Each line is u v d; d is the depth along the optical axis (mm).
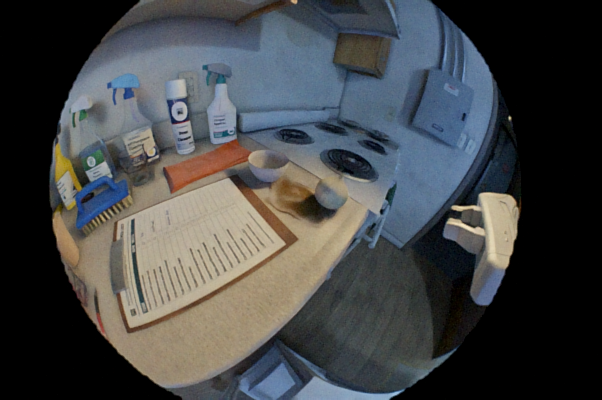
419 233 1027
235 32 361
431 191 871
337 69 887
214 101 406
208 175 340
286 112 710
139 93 274
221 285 158
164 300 120
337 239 244
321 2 369
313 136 687
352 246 404
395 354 442
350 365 457
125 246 152
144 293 115
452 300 620
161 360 54
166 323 100
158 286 131
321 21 532
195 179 319
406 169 986
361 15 388
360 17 411
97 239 134
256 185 336
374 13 324
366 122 1090
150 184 283
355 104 1088
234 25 337
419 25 365
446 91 481
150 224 200
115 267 115
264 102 662
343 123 1064
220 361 84
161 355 60
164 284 136
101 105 183
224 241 211
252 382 312
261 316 139
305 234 248
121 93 225
